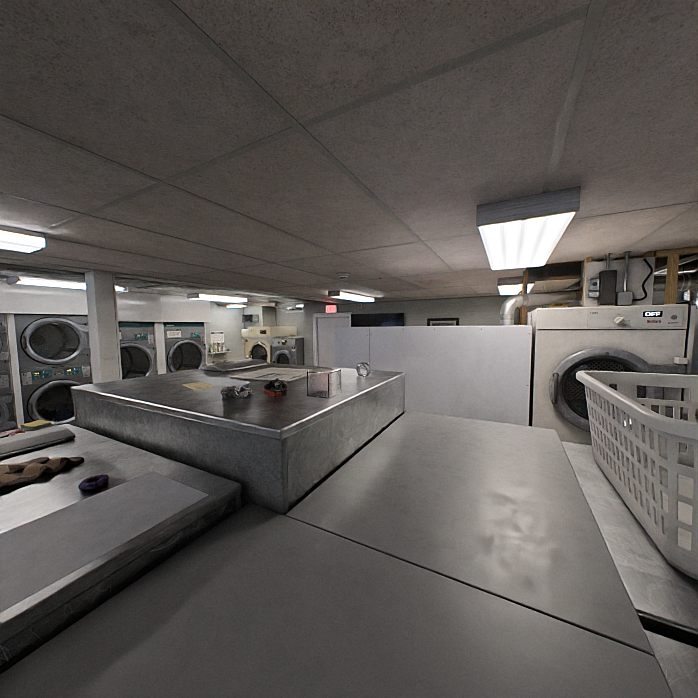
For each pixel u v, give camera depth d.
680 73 0.615
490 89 0.653
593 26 0.514
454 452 0.910
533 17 0.500
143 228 1.545
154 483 0.651
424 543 0.533
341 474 0.783
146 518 0.532
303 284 3.689
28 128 0.761
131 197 1.174
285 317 8.763
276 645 0.365
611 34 0.531
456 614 0.402
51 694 0.318
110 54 0.560
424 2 0.475
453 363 2.148
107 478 0.654
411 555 0.505
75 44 0.539
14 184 1.059
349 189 1.126
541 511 0.620
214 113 0.717
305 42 0.540
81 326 5.087
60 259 2.220
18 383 4.466
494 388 2.032
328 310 6.966
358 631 0.381
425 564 0.486
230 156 0.896
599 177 1.050
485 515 0.609
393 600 0.423
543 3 0.478
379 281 3.497
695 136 0.823
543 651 0.355
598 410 0.804
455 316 5.692
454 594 0.432
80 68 0.589
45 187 1.084
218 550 0.521
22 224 1.467
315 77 0.617
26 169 0.959
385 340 2.385
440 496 0.678
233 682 0.328
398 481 0.745
